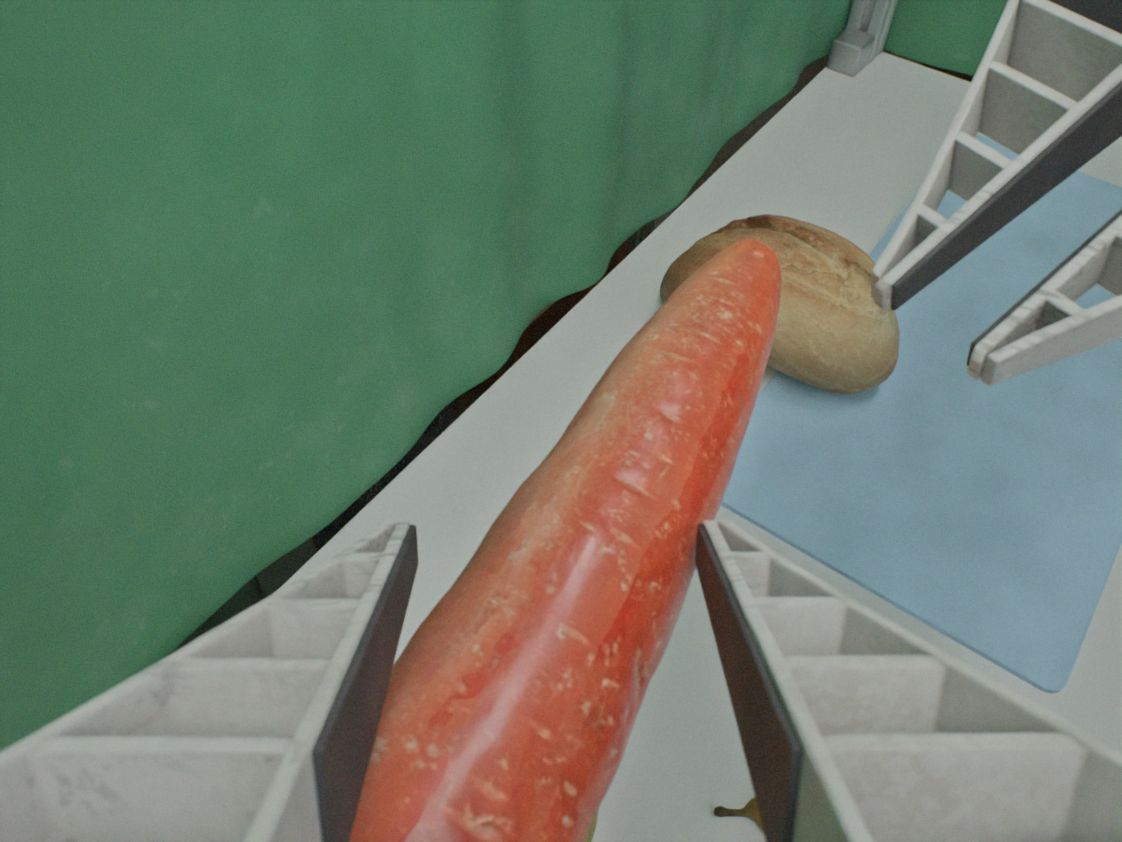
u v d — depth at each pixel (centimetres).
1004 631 44.8
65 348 30.5
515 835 11.0
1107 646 44.8
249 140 31.7
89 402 32.4
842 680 9.6
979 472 51.0
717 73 62.0
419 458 51.5
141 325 32.6
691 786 40.3
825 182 68.4
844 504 49.5
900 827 8.5
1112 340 14.1
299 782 7.9
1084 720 42.4
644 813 39.5
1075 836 8.4
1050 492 50.2
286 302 37.3
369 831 10.7
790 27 69.8
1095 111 14.7
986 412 53.8
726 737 41.7
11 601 33.0
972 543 48.0
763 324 16.4
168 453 37.0
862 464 51.2
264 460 41.8
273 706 9.7
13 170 26.0
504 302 52.5
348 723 9.3
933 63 79.2
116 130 27.8
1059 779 8.3
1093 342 14.0
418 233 43.3
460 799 10.9
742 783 40.4
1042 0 15.8
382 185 39.1
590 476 13.7
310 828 8.2
